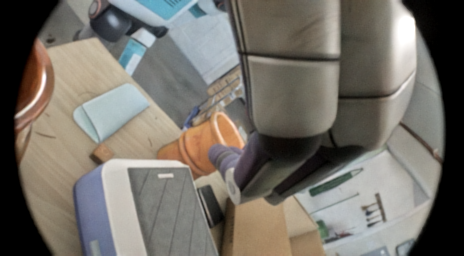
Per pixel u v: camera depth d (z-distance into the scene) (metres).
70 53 0.291
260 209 0.366
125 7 0.420
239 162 0.060
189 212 0.234
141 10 0.447
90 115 0.268
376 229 1.825
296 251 0.518
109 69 0.359
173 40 3.209
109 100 0.315
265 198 0.088
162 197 0.211
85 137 0.255
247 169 0.054
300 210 0.494
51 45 1.149
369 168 2.903
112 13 0.455
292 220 0.519
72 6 1.445
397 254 1.497
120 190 0.181
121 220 0.170
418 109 1.903
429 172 1.813
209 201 0.382
